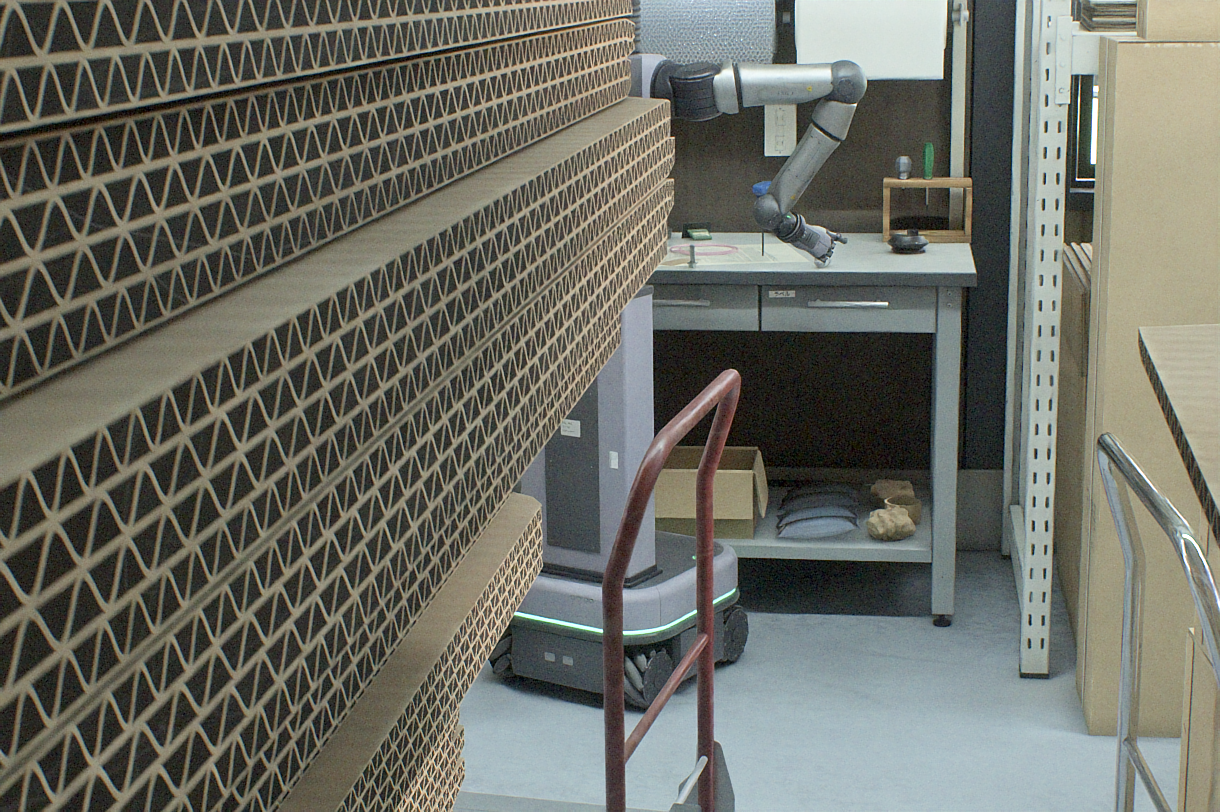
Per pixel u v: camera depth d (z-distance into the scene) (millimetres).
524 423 262
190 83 152
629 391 3789
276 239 179
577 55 344
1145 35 3478
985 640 4253
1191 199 3478
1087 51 3737
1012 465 4822
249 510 150
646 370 3832
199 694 141
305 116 188
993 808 3406
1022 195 4675
